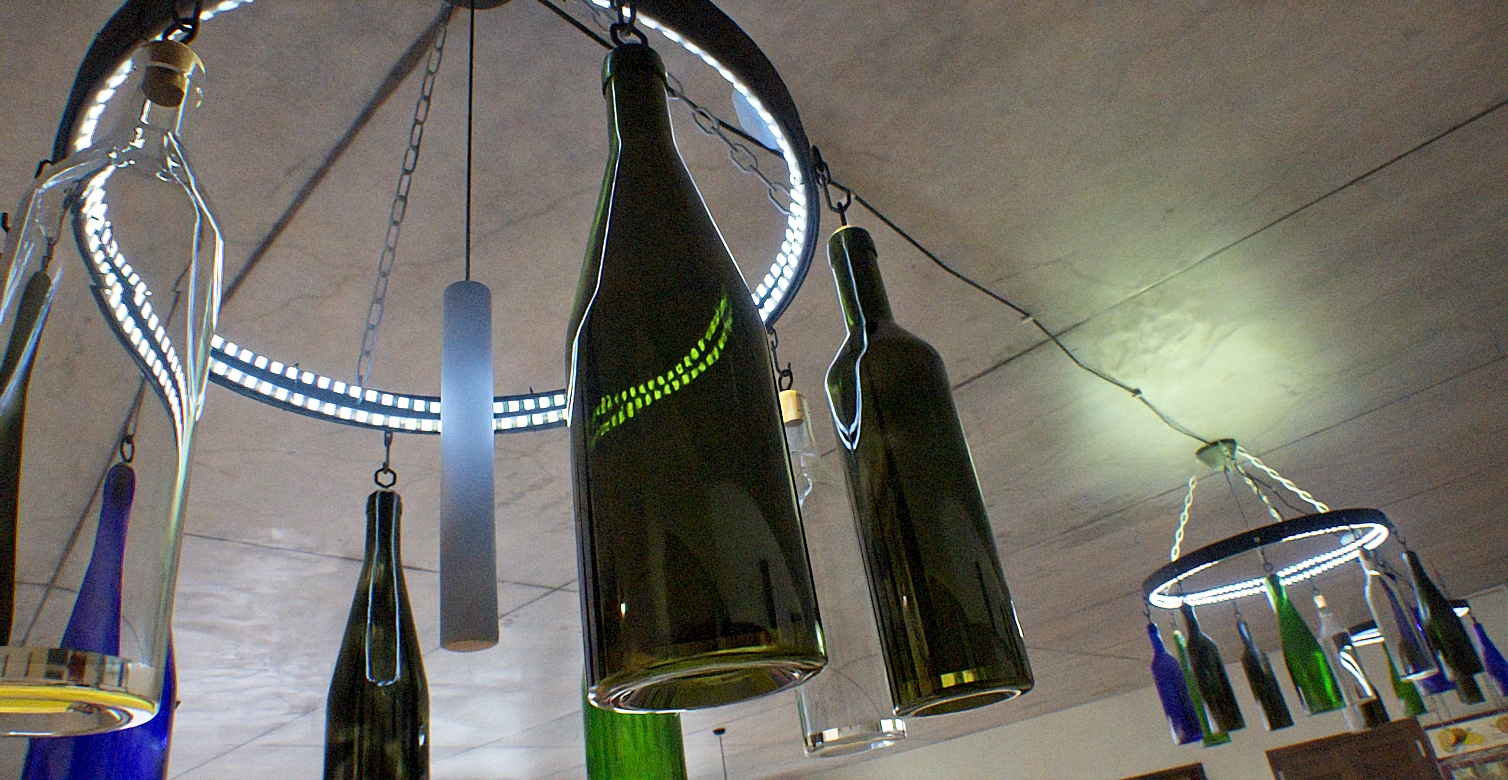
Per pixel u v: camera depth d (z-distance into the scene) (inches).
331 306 51.59
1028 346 68.80
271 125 39.47
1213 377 79.26
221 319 50.96
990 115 46.10
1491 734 204.74
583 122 42.45
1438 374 87.47
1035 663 203.76
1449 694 231.14
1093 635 184.26
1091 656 208.81
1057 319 65.81
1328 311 71.36
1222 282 64.66
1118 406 81.59
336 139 40.84
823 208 50.78
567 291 53.95
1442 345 81.17
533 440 70.07
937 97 44.45
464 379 23.85
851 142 46.41
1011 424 81.37
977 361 69.69
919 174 49.40
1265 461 102.55
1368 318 73.65
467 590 21.12
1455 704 229.63
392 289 51.14
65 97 36.18
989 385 73.69
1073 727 299.78
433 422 34.29
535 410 35.91
